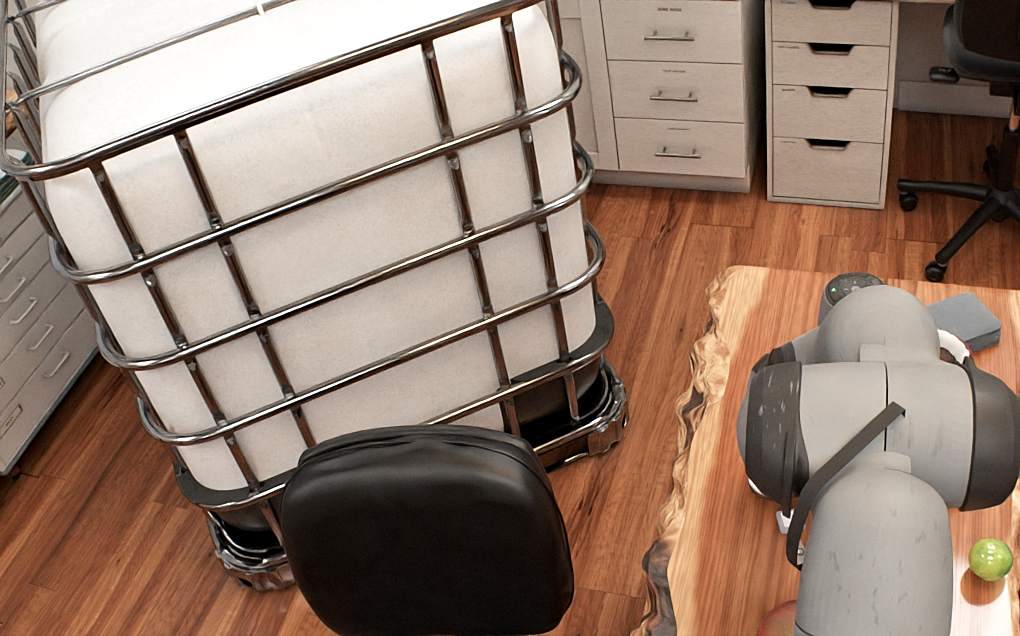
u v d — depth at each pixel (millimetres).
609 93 2949
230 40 1835
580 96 2995
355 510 1380
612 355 2727
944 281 2719
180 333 1836
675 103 2902
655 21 2740
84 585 2441
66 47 2025
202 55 1810
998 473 701
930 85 3237
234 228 1735
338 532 1399
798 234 2959
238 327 1867
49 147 1732
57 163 1544
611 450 2494
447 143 1805
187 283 1803
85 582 2448
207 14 1948
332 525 1393
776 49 2732
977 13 2161
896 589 645
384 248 1924
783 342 1598
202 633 2290
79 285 1846
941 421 710
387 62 1740
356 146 1773
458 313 2089
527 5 1704
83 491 2676
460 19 1662
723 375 1571
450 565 1413
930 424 711
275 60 1742
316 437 2140
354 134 1759
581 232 2151
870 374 745
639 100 2933
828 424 729
